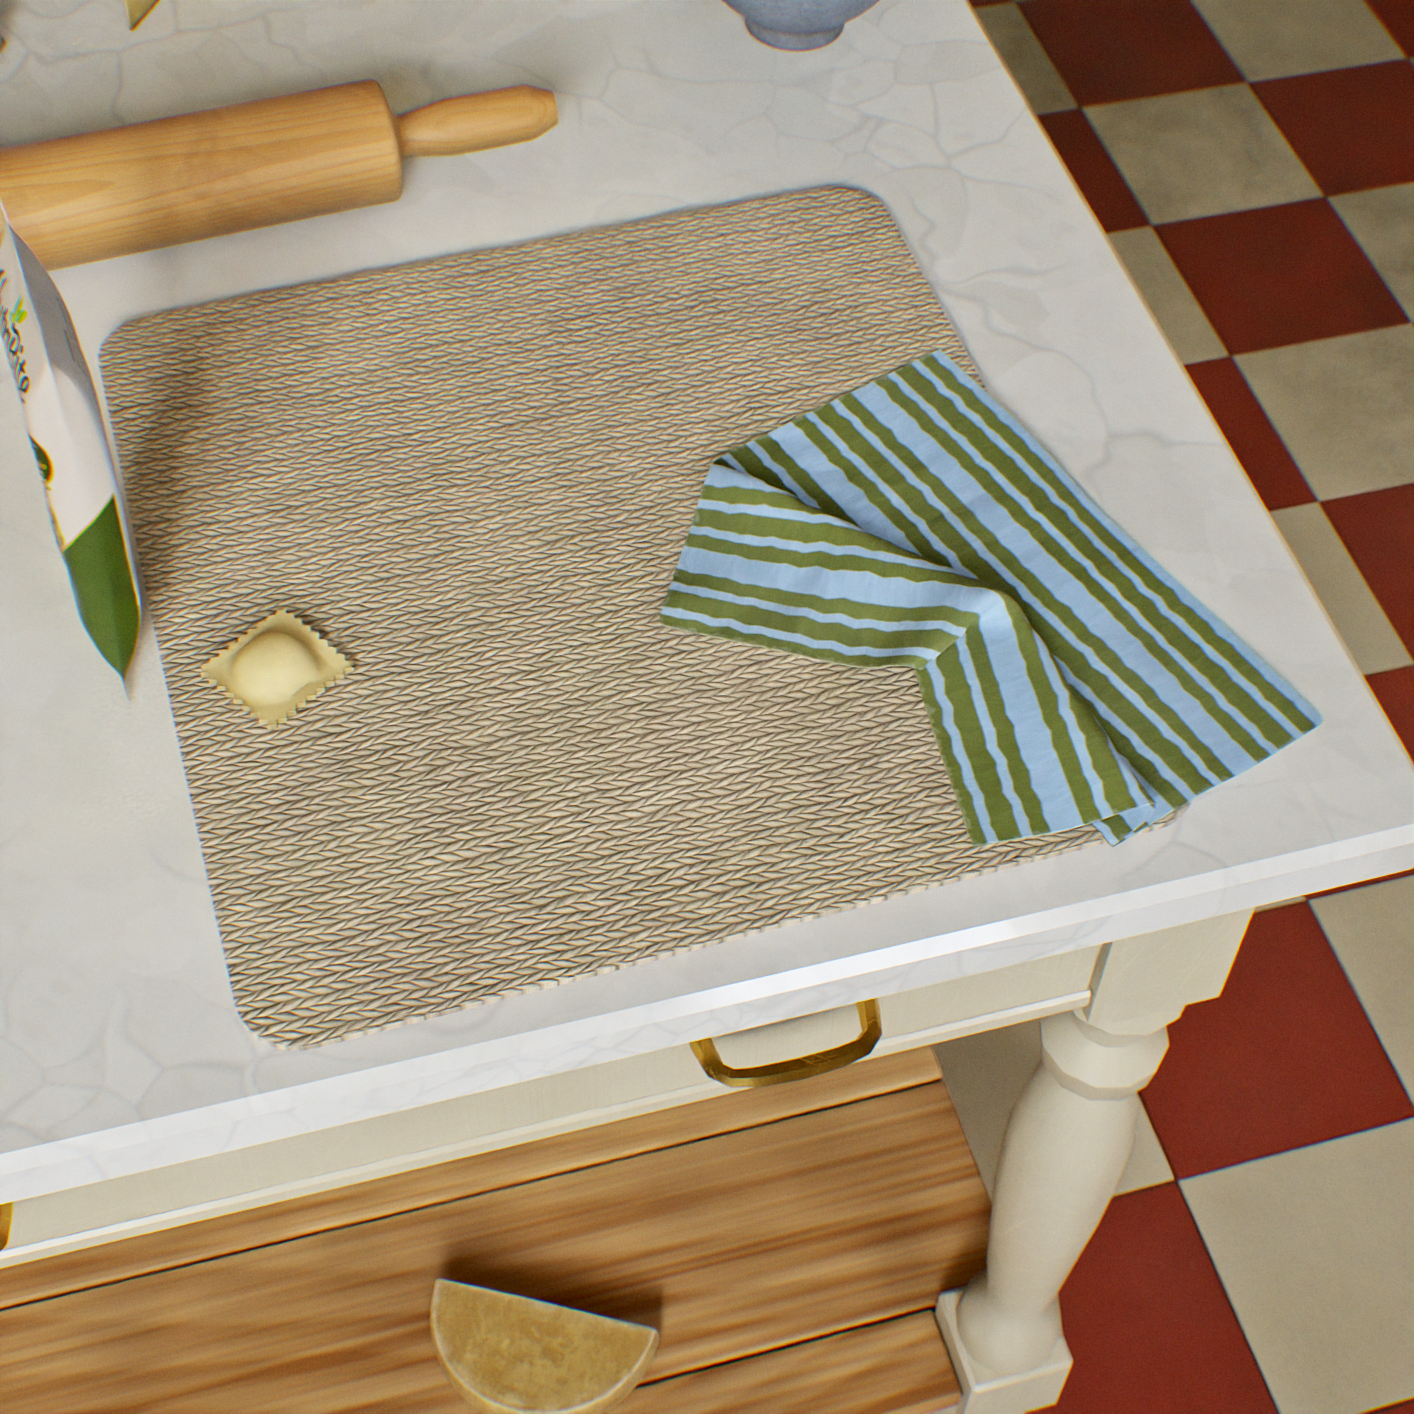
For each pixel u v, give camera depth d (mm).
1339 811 850
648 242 1029
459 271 1014
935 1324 1372
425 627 886
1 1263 885
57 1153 751
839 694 872
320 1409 1327
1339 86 2469
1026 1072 1707
